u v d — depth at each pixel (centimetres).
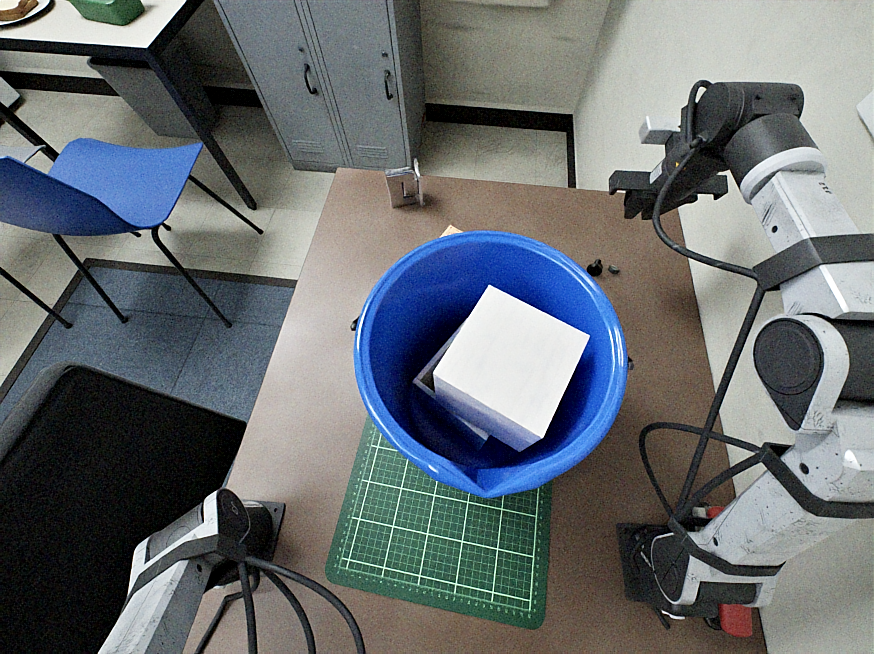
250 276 158.4
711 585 37.8
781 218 30.1
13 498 43.8
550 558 51.5
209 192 138.0
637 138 105.9
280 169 186.9
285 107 154.6
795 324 26.1
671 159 44.6
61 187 86.8
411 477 55.8
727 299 61.9
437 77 182.1
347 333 66.6
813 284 26.7
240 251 164.5
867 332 24.7
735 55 66.5
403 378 55.6
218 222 171.8
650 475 44.6
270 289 155.9
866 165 41.6
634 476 56.1
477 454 56.5
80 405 49.7
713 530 36.2
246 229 170.0
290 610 48.9
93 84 207.7
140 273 159.4
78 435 49.6
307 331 66.8
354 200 80.6
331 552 51.5
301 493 55.1
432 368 50.9
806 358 25.1
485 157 190.8
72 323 148.8
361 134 162.0
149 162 125.7
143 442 59.2
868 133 41.8
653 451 57.7
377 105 148.8
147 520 62.1
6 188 84.6
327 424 59.5
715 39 73.1
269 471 56.4
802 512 27.5
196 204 176.7
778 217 30.4
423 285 46.2
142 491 60.6
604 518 53.6
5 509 43.3
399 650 47.1
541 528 52.8
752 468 53.0
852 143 43.5
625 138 115.0
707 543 37.0
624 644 47.3
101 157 126.1
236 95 203.3
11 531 44.1
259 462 57.0
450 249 43.0
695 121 39.0
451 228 74.2
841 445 24.7
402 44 133.8
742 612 45.0
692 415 60.2
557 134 198.5
